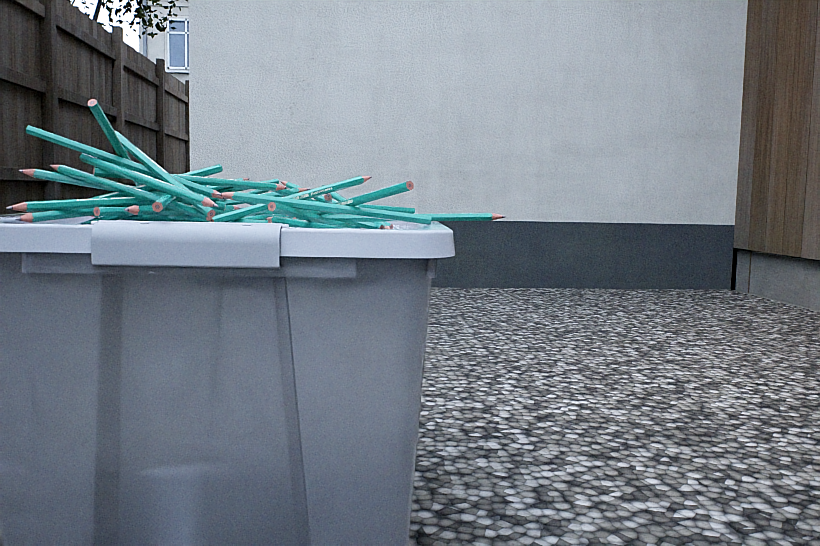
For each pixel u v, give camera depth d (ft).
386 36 9.180
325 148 9.259
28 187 17.240
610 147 9.581
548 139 9.498
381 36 9.175
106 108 22.656
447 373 5.046
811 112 8.239
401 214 2.061
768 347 6.117
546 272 9.680
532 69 9.385
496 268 9.615
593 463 3.401
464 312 7.623
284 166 9.237
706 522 2.796
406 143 9.342
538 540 2.632
